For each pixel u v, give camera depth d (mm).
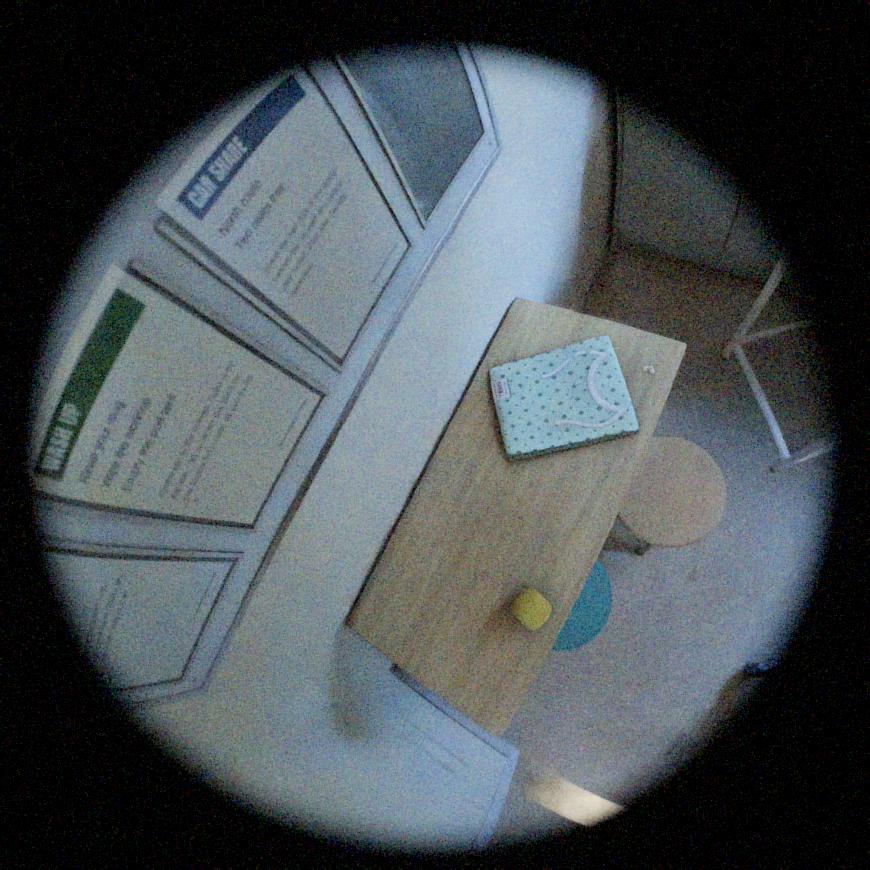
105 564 334
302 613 724
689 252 1497
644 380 786
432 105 449
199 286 320
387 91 382
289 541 603
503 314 971
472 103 509
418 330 673
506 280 903
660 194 1257
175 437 359
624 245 1672
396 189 471
